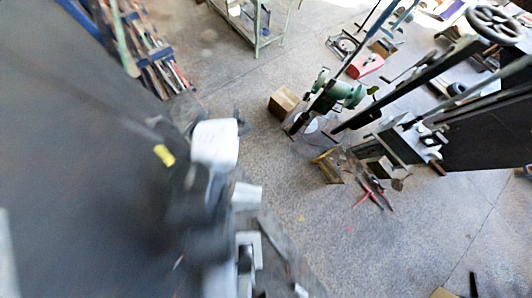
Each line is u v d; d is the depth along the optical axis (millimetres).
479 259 1350
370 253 1391
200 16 2482
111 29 960
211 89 1988
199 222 149
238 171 705
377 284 1307
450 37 2212
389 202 1529
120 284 135
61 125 176
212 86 2003
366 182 1610
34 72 177
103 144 227
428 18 2588
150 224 219
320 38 2323
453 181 1611
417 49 2296
